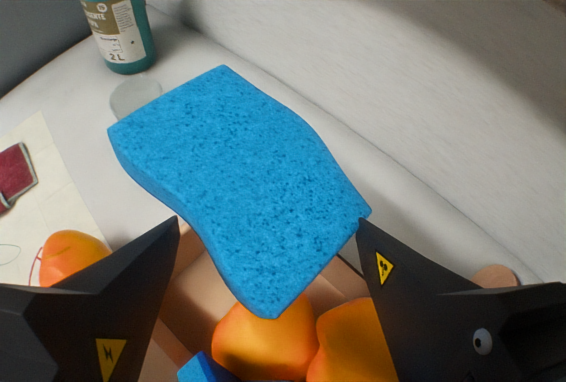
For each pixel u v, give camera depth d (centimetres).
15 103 38.8
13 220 30.6
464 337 6.1
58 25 41.4
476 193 36.0
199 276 31.3
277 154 12.7
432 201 39.5
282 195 12.0
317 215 12.2
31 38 38.5
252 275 10.5
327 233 12.0
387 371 17.8
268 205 11.7
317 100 44.4
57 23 41.0
